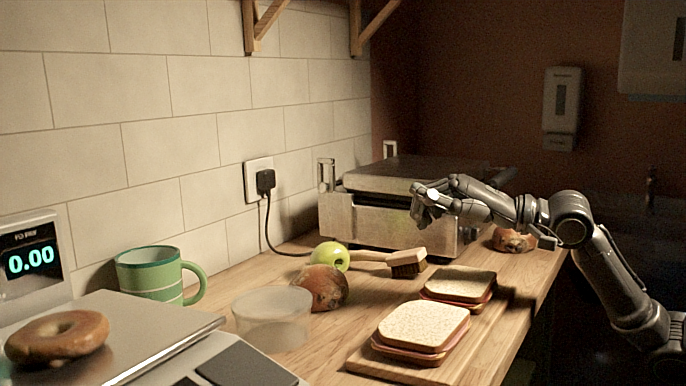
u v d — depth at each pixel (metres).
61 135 0.756
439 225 1.101
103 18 0.795
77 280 0.800
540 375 1.527
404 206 1.134
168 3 0.895
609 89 1.646
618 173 1.693
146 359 0.558
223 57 1.019
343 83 1.415
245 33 1.058
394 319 0.774
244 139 1.095
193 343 0.639
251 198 1.115
